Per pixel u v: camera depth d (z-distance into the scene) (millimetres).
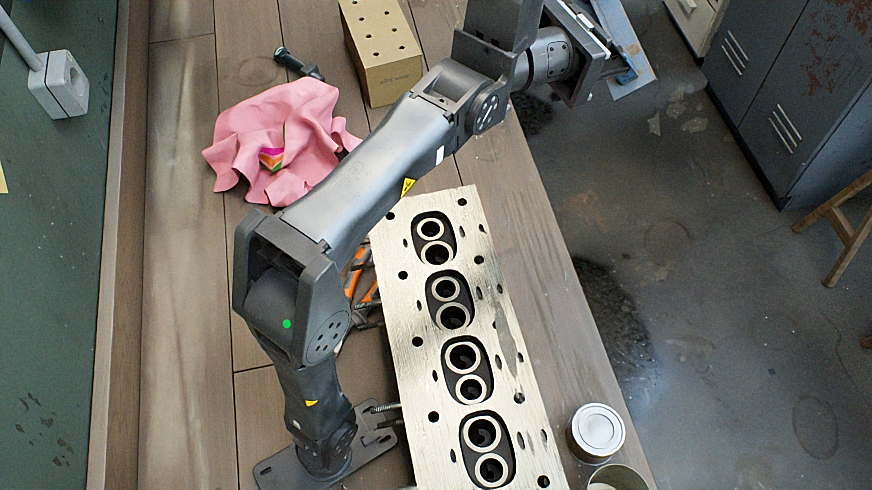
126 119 1099
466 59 621
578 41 657
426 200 829
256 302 546
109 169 1028
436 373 712
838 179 1980
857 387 1792
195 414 909
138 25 1271
